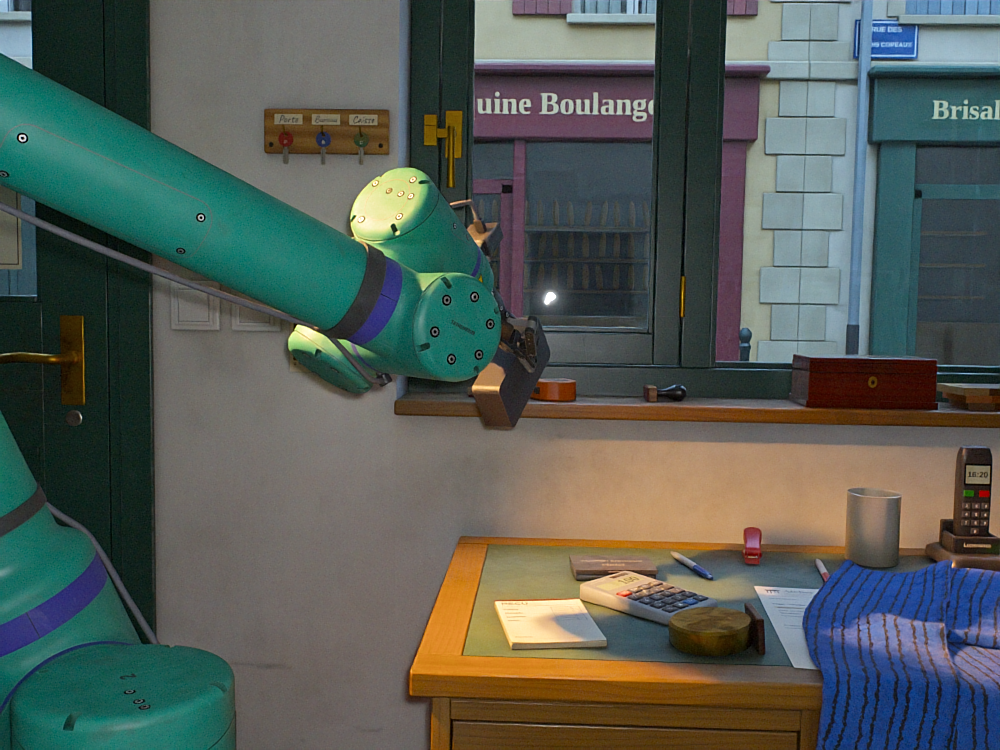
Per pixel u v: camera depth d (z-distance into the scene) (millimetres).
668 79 1663
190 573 1636
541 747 1017
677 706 1008
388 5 1550
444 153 1690
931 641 1063
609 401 1597
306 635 1635
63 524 1641
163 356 1610
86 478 1633
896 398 1552
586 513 1598
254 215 788
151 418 1607
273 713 1648
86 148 706
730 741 1008
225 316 1600
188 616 1641
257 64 1567
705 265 1682
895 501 1413
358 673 1636
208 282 1588
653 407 1545
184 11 1565
